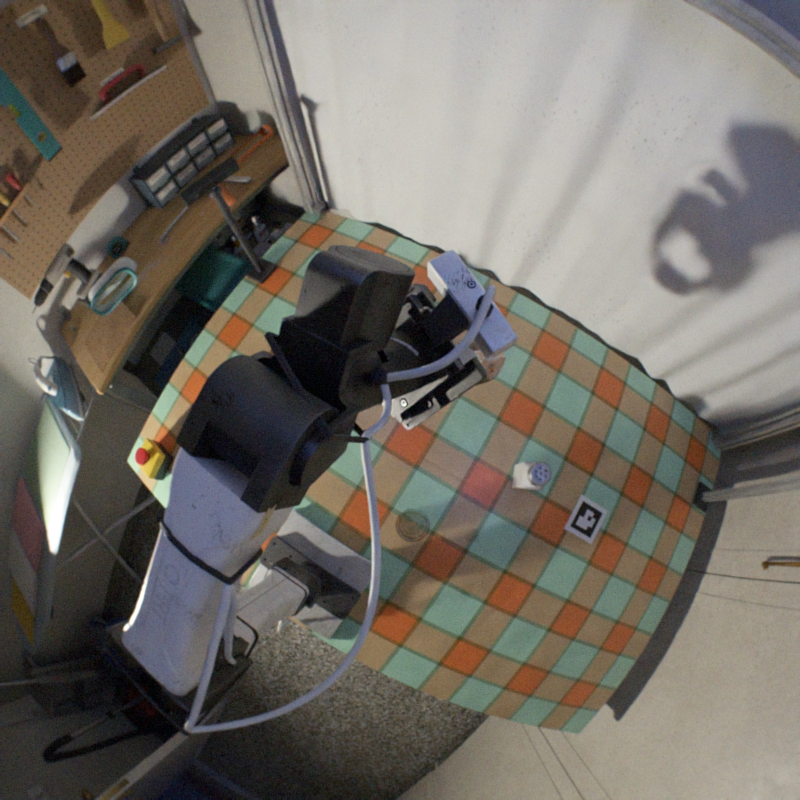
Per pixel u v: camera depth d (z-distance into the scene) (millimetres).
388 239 782
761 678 178
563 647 526
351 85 401
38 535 459
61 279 544
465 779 694
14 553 424
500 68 280
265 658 1166
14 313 404
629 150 297
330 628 543
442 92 361
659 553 568
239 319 731
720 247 310
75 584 867
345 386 218
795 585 234
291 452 153
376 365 242
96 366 566
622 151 307
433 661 531
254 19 225
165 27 236
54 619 671
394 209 722
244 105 672
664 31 93
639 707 433
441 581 578
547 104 304
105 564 1107
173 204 706
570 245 544
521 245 604
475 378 296
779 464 437
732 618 366
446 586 575
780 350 322
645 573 558
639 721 391
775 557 333
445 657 533
